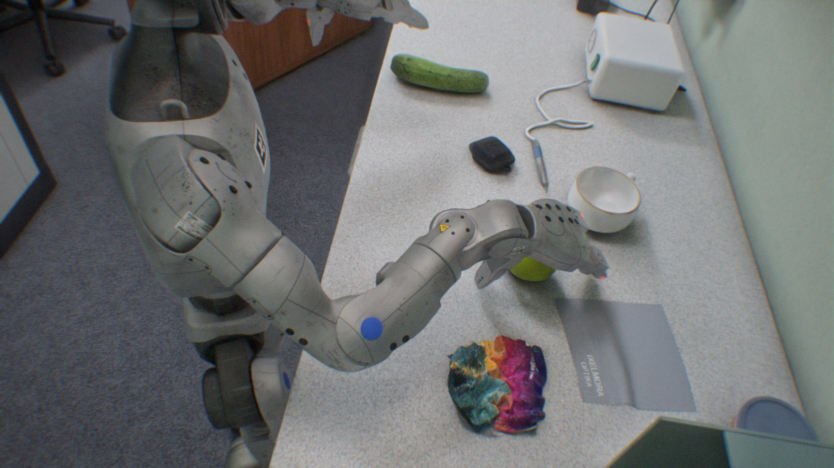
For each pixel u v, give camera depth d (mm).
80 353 1543
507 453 620
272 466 580
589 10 1247
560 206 686
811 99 795
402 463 599
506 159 888
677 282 805
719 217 901
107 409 1461
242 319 814
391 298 544
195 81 541
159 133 513
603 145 974
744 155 935
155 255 619
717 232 879
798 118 816
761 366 736
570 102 1039
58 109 2105
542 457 623
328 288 721
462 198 851
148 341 1591
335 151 2163
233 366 818
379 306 537
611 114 1033
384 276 561
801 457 444
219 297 792
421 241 587
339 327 525
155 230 491
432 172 877
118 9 2542
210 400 807
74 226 1795
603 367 701
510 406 635
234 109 565
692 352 735
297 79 2403
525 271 729
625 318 753
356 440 607
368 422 621
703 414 682
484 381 635
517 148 939
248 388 810
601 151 964
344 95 2379
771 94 891
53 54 2177
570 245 650
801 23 847
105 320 1612
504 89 1037
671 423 451
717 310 783
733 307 790
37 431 1406
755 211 879
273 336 1131
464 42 1116
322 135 2209
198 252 492
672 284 802
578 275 789
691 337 749
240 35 2073
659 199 908
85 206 1849
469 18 1175
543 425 646
